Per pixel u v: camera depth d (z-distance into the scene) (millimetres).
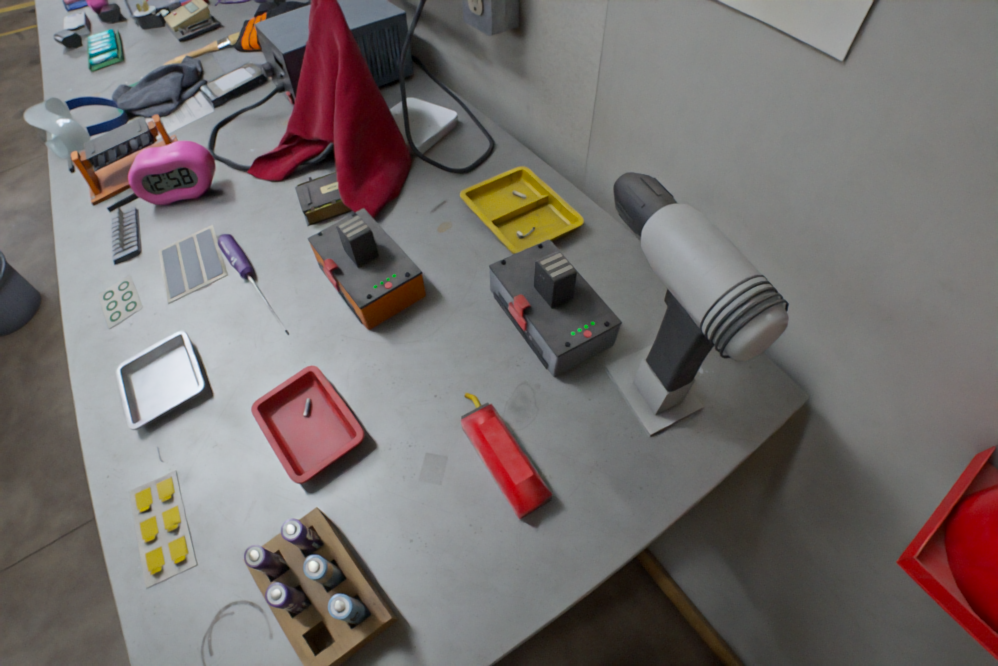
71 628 1138
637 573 1233
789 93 390
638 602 1192
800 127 397
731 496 770
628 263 617
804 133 397
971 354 356
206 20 1078
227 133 808
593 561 427
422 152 742
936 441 415
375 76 836
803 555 671
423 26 858
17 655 1102
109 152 720
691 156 523
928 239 347
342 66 602
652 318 571
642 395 509
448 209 676
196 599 406
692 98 480
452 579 421
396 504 459
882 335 421
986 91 275
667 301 427
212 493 463
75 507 1323
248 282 614
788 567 716
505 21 626
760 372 528
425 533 444
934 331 375
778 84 394
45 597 1179
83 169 694
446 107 819
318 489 467
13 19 3613
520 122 767
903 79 310
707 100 466
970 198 309
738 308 329
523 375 533
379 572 425
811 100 376
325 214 665
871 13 306
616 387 523
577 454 484
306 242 649
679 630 1148
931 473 433
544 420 505
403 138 714
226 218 683
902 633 558
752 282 331
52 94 953
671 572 1131
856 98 344
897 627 562
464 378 533
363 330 569
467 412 511
